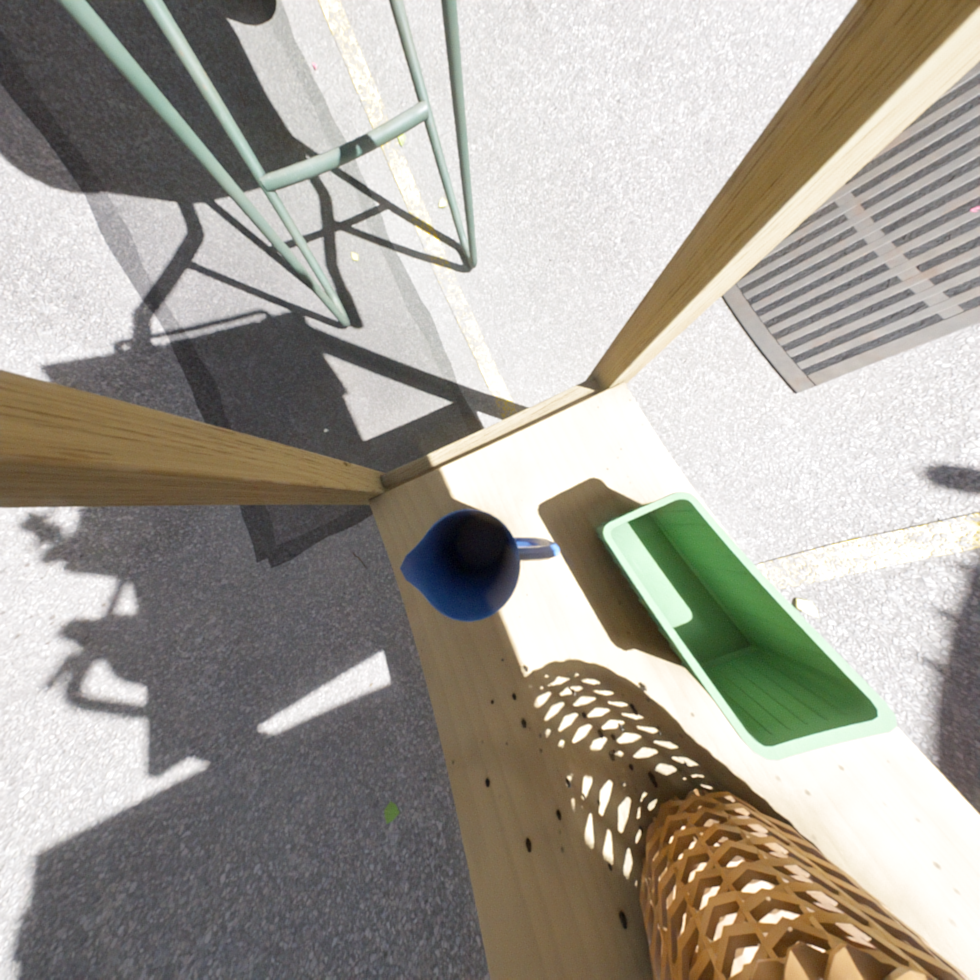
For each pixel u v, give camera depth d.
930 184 0.679
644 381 0.664
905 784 0.315
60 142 0.814
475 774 0.328
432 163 0.779
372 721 0.595
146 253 0.779
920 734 0.556
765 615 0.295
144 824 0.605
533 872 0.317
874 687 0.564
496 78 0.791
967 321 0.638
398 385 0.705
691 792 0.312
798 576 0.587
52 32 0.843
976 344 0.634
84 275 0.775
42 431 0.138
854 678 0.268
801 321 0.658
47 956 0.594
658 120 0.747
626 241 0.717
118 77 0.830
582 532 0.355
